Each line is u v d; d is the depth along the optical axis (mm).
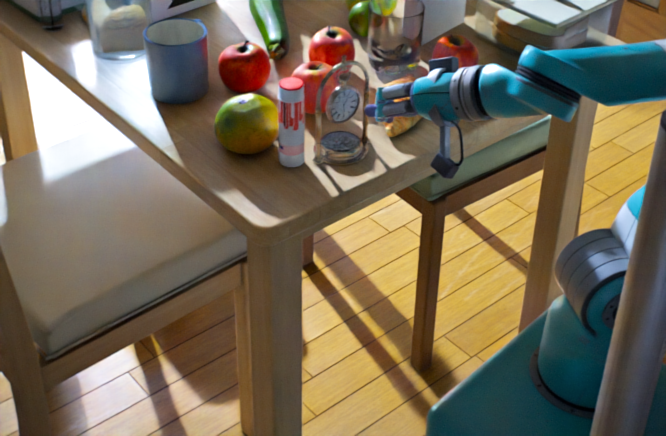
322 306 2005
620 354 967
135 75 1360
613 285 1140
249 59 1295
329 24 1512
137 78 1353
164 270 1405
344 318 1977
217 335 1926
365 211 2281
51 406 1763
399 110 1098
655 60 1018
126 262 1407
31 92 2691
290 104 1134
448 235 2214
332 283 2065
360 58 1422
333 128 1259
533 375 1279
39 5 1448
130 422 1737
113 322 1368
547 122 1776
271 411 1296
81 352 1355
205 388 1810
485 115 1063
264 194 1134
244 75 1295
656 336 940
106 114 1298
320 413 1768
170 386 1811
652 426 1215
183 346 1898
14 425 1724
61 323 1309
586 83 1000
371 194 1177
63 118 2583
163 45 1246
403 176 1204
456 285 2072
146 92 1321
